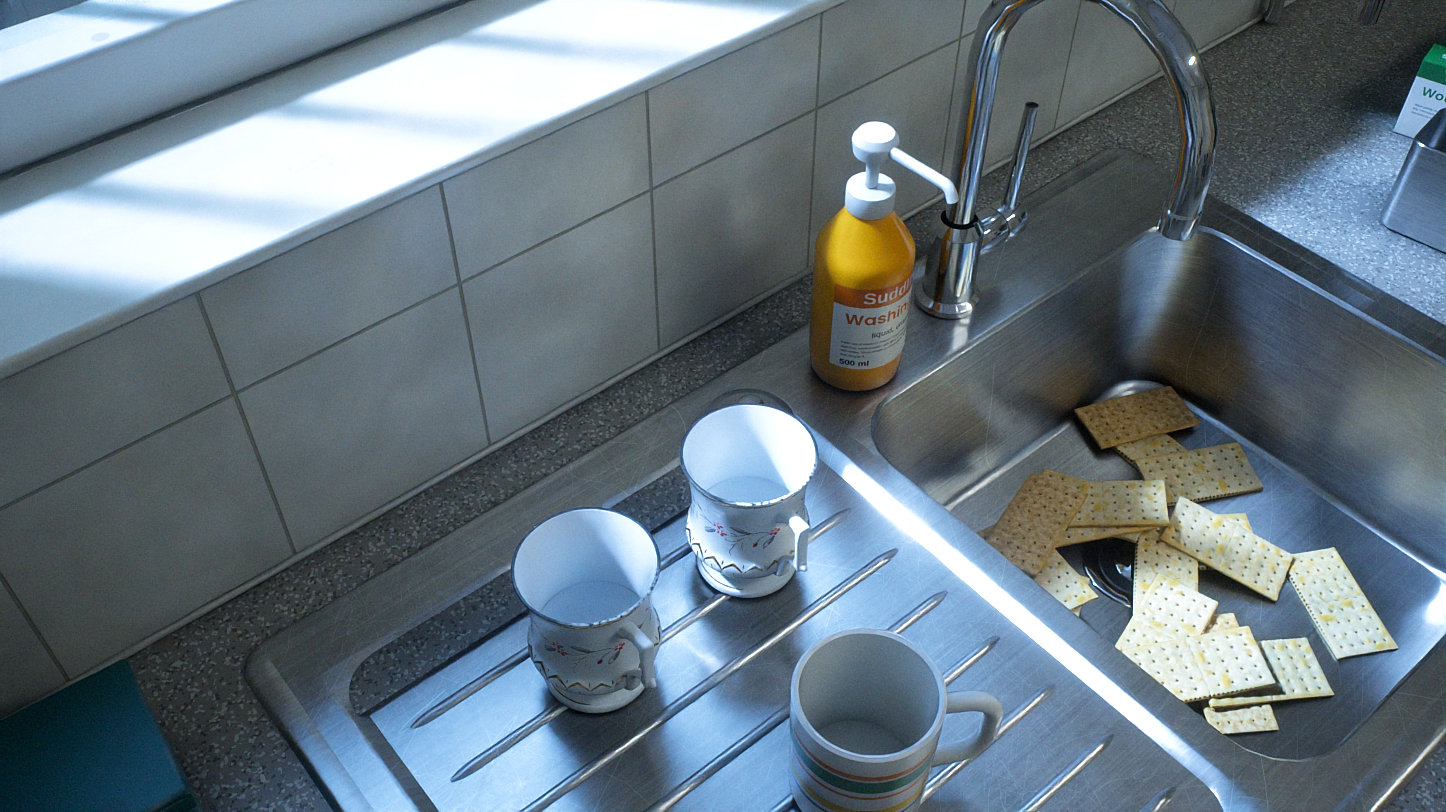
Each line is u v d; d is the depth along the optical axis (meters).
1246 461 1.147
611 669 0.758
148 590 0.806
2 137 0.734
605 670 0.757
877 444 0.984
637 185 0.887
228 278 0.717
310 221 0.718
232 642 0.829
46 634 0.773
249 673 0.809
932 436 1.045
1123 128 1.215
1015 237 1.101
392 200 0.742
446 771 0.770
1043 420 1.162
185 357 0.728
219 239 0.708
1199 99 0.767
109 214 0.723
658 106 0.858
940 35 1.014
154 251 0.701
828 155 1.007
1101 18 1.153
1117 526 1.075
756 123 0.931
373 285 0.786
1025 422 1.140
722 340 1.019
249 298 0.734
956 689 0.807
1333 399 1.086
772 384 0.982
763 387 0.980
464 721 0.793
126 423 0.727
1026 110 0.968
